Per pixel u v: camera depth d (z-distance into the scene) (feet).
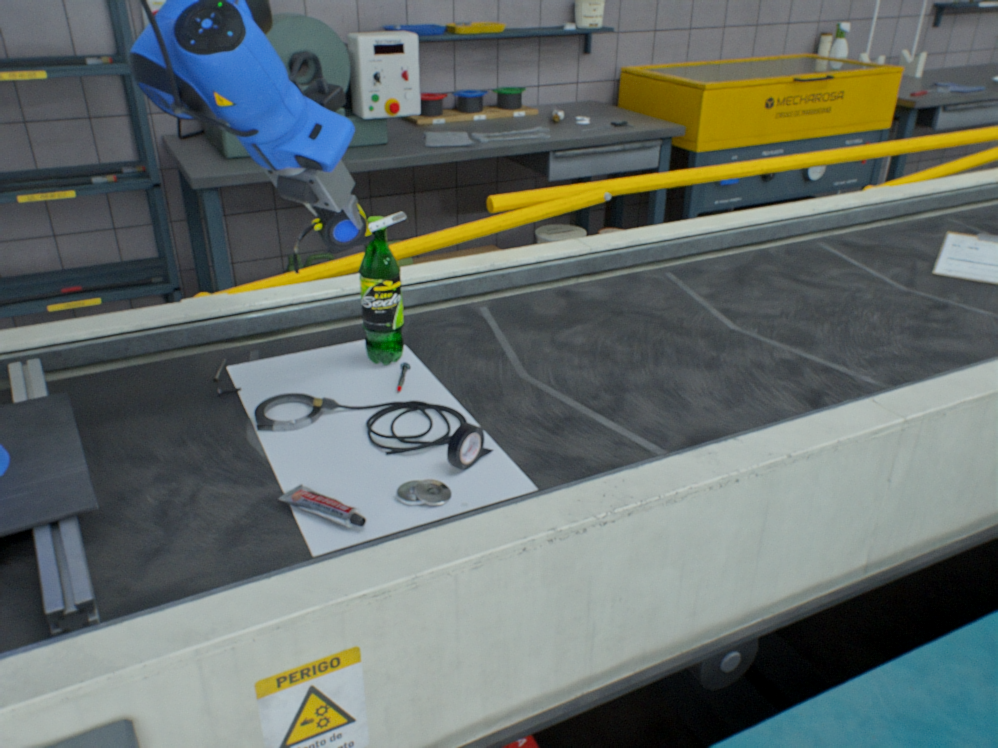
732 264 5.573
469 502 3.187
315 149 3.023
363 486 3.279
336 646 2.551
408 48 9.084
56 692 2.182
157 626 2.384
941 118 12.738
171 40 2.711
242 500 3.203
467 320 4.737
